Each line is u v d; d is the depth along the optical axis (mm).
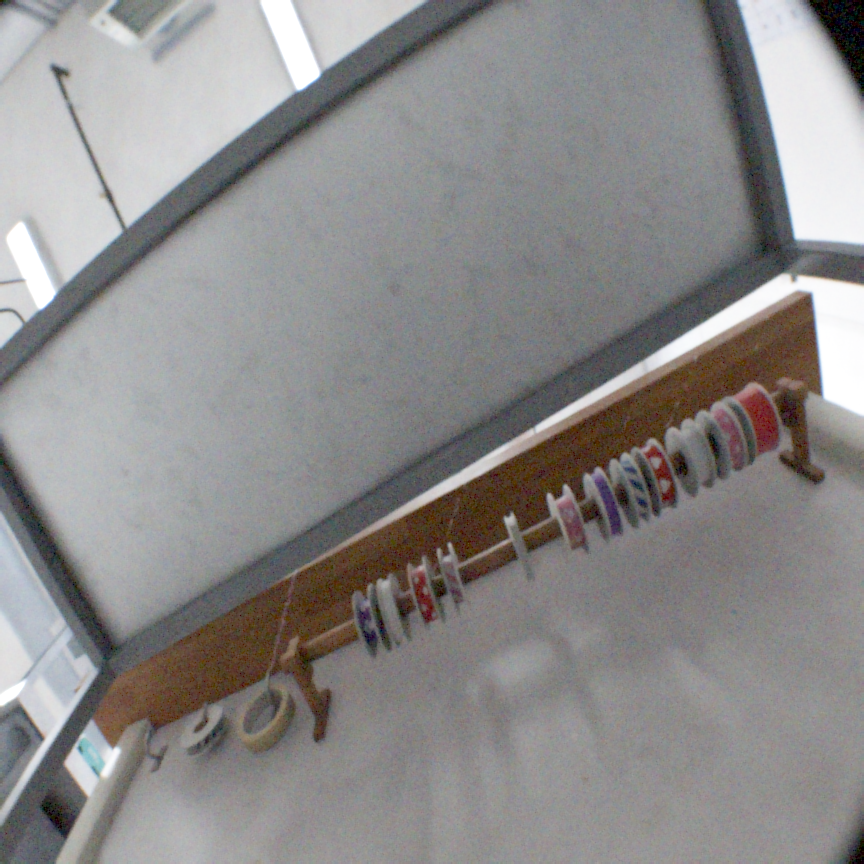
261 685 881
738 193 611
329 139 596
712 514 661
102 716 922
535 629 665
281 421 695
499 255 636
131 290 642
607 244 632
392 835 521
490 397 688
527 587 742
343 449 707
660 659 530
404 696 686
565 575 721
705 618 539
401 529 813
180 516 734
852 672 395
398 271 640
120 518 734
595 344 668
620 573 667
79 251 2837
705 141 594
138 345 662
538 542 661
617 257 637
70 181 2721
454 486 799
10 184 2706
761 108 554
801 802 345
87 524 736
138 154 2696
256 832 610
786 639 462
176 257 631
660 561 646
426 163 605
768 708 421
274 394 684
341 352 669
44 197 2739
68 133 2644
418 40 541
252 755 737
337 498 728
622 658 558
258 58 2575
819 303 1411
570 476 789
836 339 1387
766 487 643
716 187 610
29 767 597
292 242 629
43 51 2500
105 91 2590
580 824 435
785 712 409
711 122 587
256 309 652
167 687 900
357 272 640
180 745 847
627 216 622
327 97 556
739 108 576
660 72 572
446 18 533
